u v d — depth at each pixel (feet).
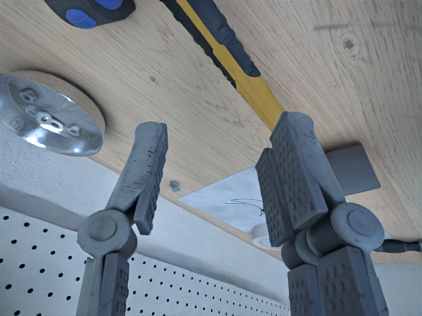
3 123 1.047
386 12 0.613
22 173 1.162
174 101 0.966
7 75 0.805
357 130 0.952
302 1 0.620
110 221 0.228
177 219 1.793
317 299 0.246
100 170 1.471
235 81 0.712
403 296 2.168
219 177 1.401
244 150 1.160
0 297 0.908
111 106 1.043
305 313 0.249
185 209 1.870
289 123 0.300
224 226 2.053
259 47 0.735
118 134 1.201
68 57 0.866
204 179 1.445
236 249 2.192
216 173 1.369
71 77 0.941
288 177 0.284
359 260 0.194
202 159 1.274
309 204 0.231
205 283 1.683
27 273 0.991
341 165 0.919
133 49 0.802
